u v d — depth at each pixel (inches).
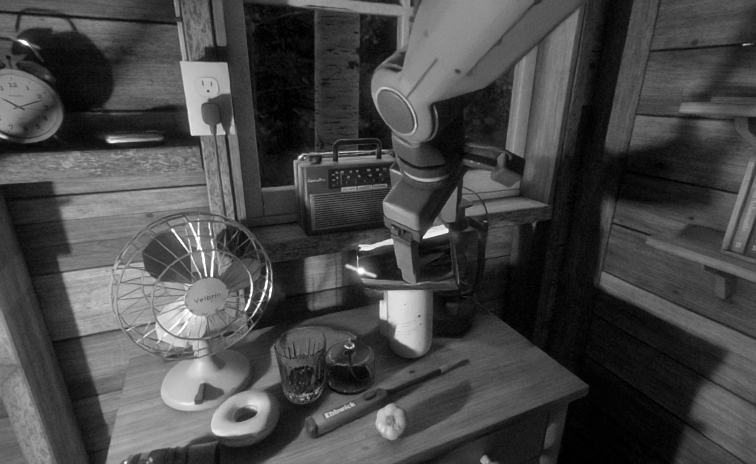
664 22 41.27
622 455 52.75
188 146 28.09
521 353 31.48
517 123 44.73
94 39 28.48
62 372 34.64
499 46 9.35
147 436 23.62
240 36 31.07
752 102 29.10
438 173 15.71
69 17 27.87
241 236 31.48
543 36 9.05
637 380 49.37
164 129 32.00
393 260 22.70
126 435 23.67
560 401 27.14
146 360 30.15
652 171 44.38
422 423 24.77
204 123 26.44
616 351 51.51
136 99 30.61
